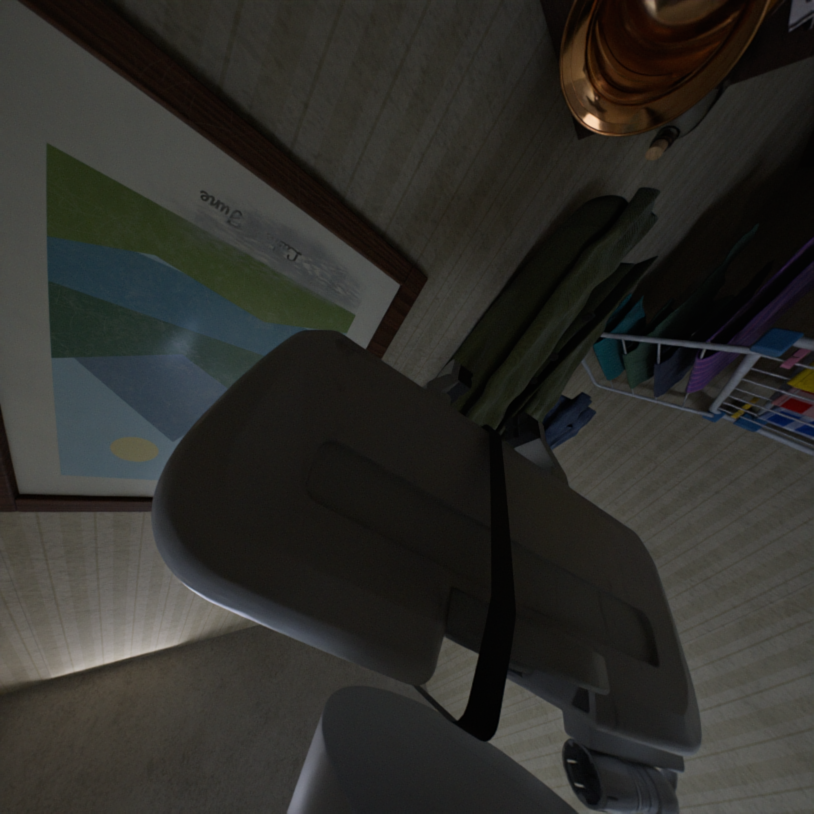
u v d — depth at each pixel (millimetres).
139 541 425
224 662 809
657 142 200
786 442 496
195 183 198
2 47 127
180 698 692
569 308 304
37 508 293
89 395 255
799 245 566
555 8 214
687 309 494
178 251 219
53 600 423
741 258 650
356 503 52
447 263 353
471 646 50
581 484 836
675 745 54
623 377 820
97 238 192
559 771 649
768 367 565
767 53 166
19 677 523
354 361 71
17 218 167
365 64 202
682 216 511
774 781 404
